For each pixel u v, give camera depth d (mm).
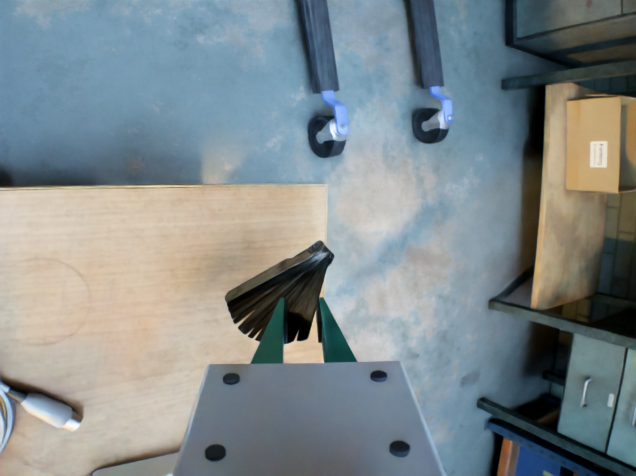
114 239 305
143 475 314
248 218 355
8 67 890
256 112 1200
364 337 1493
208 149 1148
